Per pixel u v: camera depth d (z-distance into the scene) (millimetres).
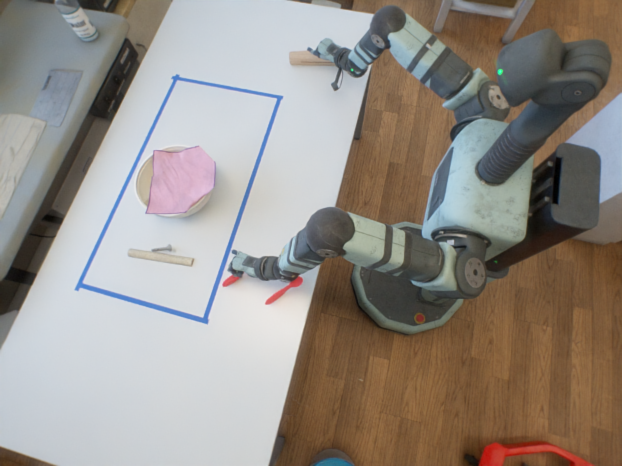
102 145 1264
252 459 949
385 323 1596
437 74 825
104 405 1002
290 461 1652
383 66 2325
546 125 557
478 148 761
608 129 1588
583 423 1660
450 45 2361
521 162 646
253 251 1126
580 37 2349
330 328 1830
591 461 1612
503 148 638
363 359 1779
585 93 465
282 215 1160
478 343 1784
